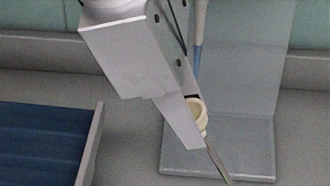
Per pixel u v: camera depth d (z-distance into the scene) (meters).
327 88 0.857
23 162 0.620
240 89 0.862
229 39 0.836
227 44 0.837
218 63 0.842
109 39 0.442
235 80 0.861
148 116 0.822
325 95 0.858
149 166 0.763
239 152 0.782
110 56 0.456
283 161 0.774
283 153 0.783
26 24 0.846
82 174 0.595
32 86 0.857
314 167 0.768
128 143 0.788
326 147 0.791
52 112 0.669
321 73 0.839
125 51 0.451
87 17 0.443
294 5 0.789
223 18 0.812
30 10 0.829
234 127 0.812
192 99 0.584
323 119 0.826
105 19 0.435
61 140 0.643
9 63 0.873
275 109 0.837
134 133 0.801
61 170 0.619
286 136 0.803
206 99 0.847
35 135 0.644
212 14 0.809
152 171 0.758
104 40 0.443
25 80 0.865
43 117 0.671
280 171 0.762
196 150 0.783
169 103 0.526
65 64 0.865
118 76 0.473
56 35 0.841
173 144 0.789
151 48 0.446
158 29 0.445
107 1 0.435
